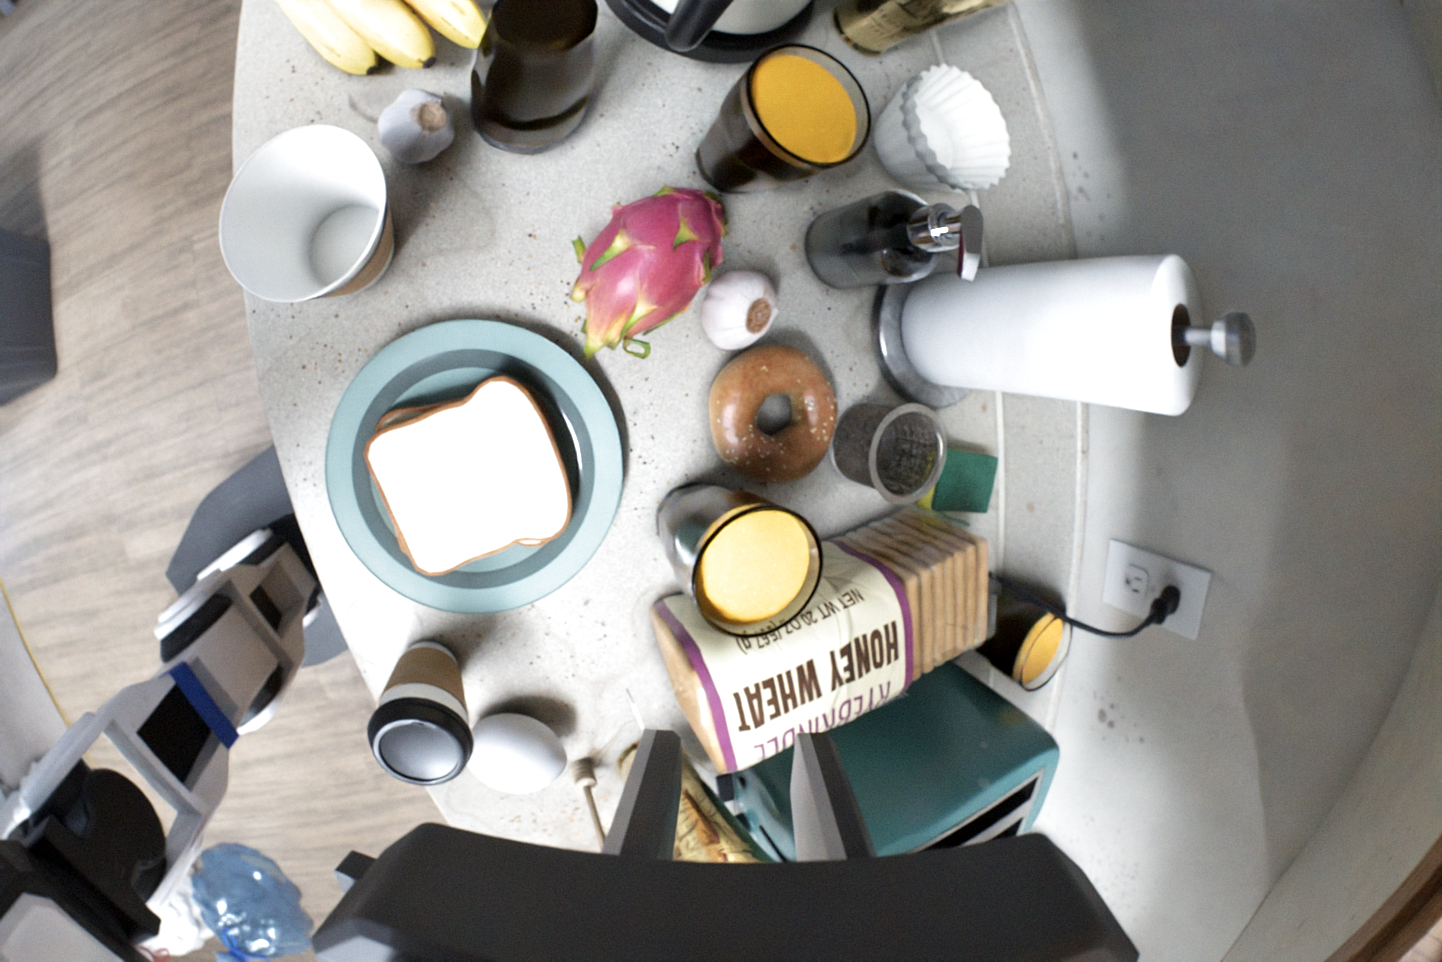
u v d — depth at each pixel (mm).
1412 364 132
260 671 536
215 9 708
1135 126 292
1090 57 298
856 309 435
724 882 57
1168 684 370
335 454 307
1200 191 263
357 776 1213
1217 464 311
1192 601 342
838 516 464
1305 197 182
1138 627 341
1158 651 382
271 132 260
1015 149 395
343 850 1219
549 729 379
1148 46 245
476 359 331
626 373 381
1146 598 391
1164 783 364
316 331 302
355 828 1227
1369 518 179
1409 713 91
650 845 78
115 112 662
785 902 53
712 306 354
